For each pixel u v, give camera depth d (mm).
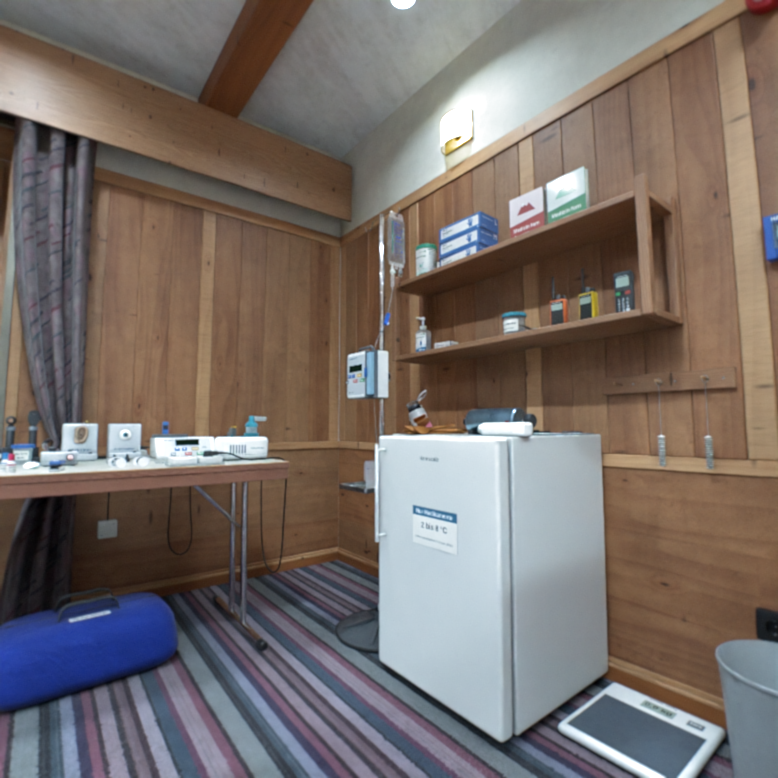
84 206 2056
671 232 1415
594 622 1468
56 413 2005
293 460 2800
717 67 1356
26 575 1911
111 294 2245
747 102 1292
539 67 1883
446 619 1334
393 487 1566
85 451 1780
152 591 2255
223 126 2468
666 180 1465
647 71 1526
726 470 1290
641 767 1072
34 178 1962
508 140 1988
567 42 1780
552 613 1325
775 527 1198
